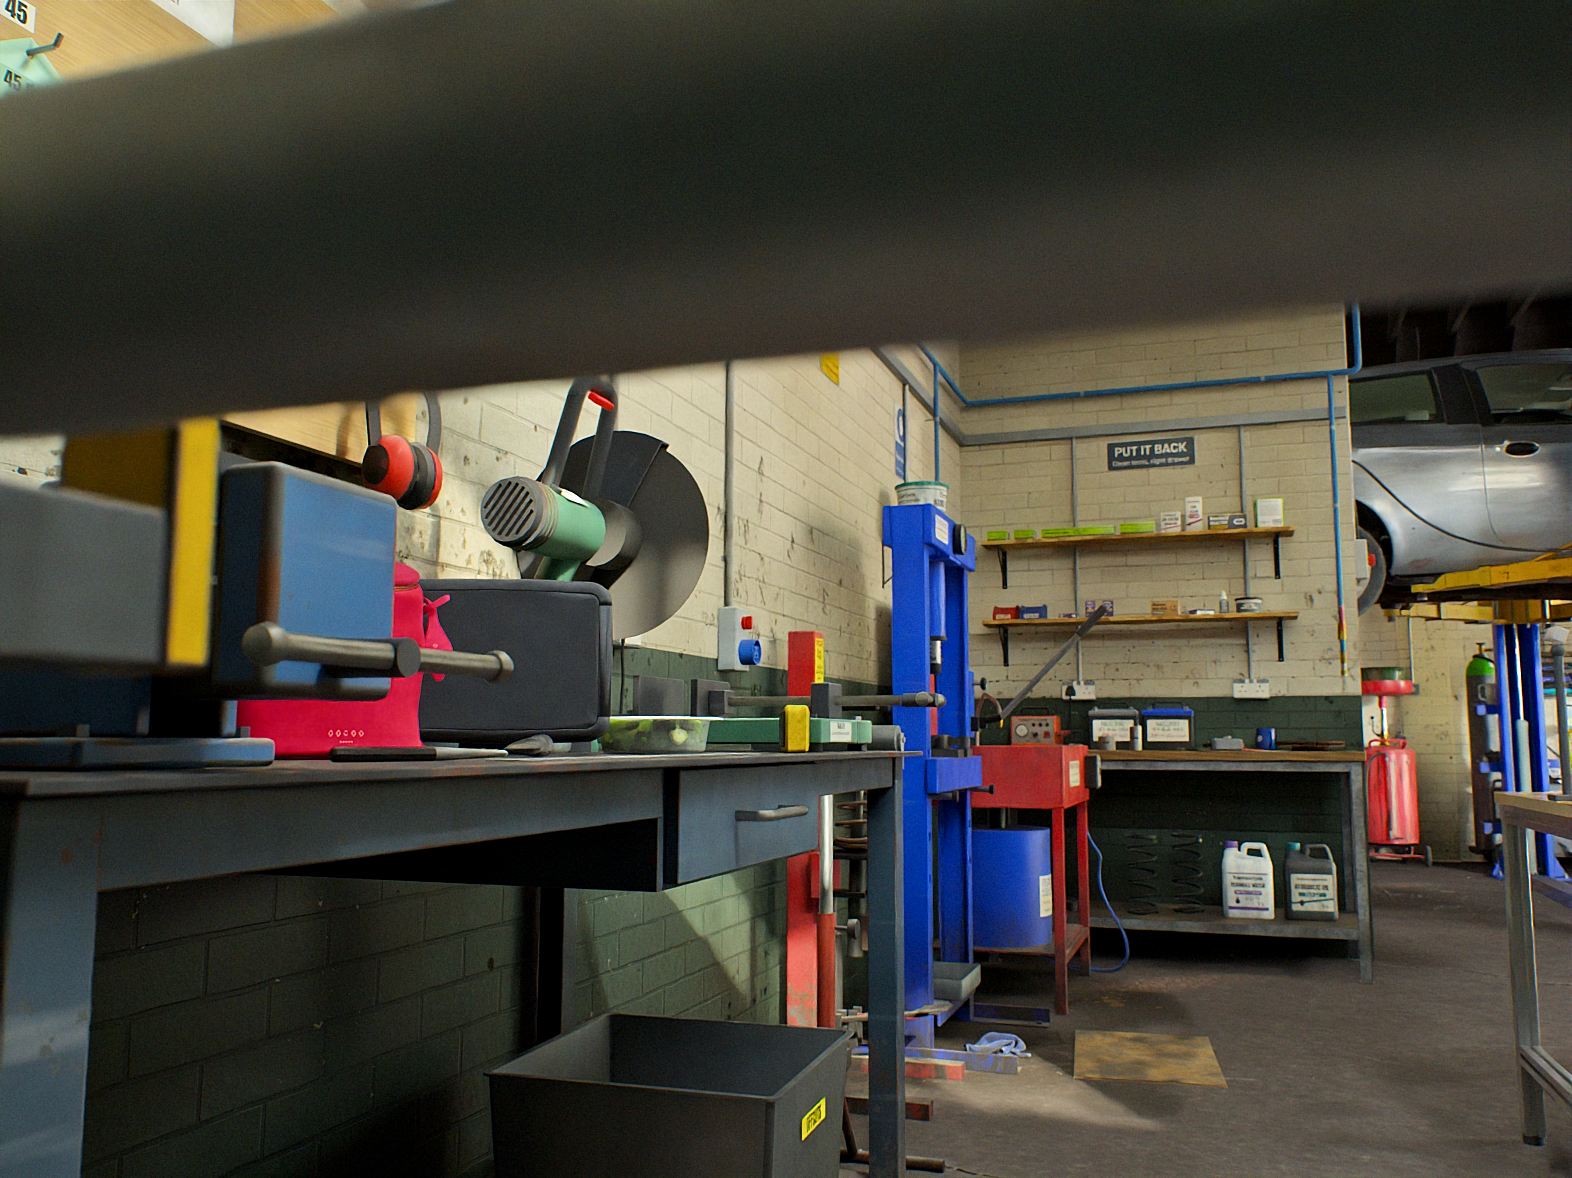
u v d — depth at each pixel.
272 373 0.148
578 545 2.071
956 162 0.112
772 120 0.115
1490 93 0.098
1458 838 9.754
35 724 0.721
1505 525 6.779
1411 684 9.543
